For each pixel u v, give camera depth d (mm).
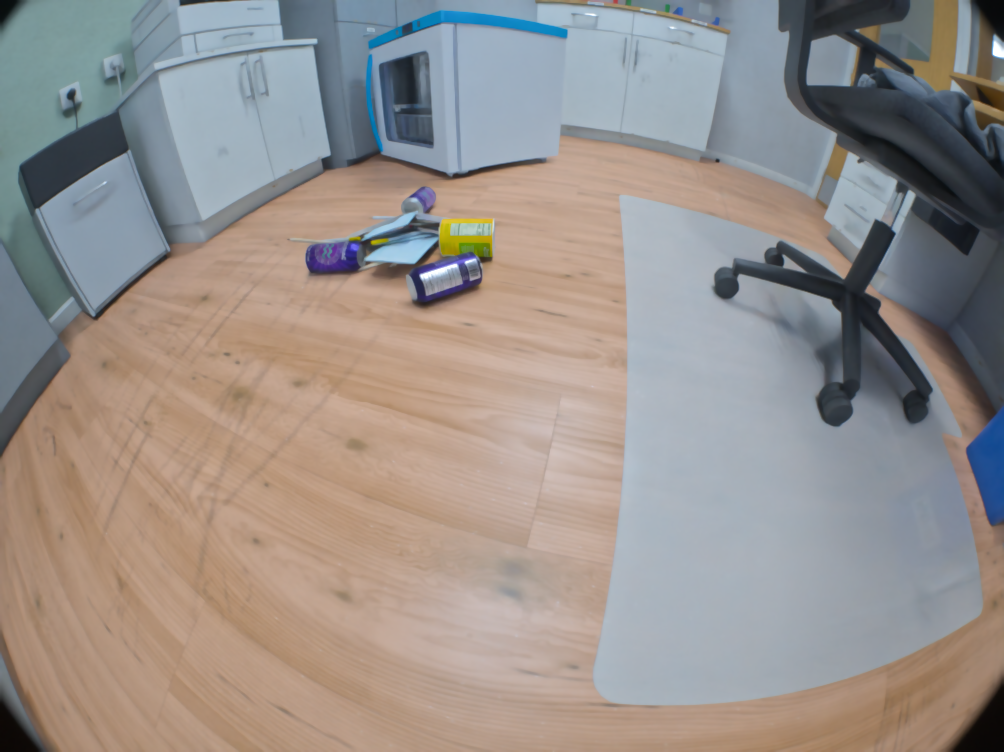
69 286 489
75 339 507
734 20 1105
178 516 267
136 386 401
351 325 502
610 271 618
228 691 151
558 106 1081
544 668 205
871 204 644
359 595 245
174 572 220
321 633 215
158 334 501
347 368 438
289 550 266
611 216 828
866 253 359
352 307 535
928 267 519
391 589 252
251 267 664
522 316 516
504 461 347
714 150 1832
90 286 512
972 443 234
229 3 460
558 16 1273
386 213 835
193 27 412
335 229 777
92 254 494
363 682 189
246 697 153
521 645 220
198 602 206
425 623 232
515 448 358
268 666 182
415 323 504
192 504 281
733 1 1003
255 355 456
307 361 447
